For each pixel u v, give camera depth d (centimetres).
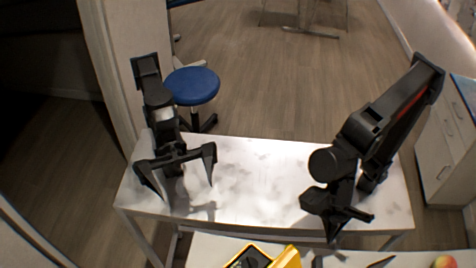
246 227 77.3
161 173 87.3
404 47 315.2
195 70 180.9
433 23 239.1
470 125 125.0
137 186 83.7
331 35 316.1
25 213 160.2
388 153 70.2
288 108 235.2
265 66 274.5
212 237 73.1
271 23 337.6
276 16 352.0
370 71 276.4
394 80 268.3
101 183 182.6
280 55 288.5
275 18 347.8
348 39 319.8
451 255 65.0
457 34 193.9
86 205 170.2
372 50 306.1
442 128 157.1
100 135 212.1
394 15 352.3
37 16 179.4
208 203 80.8
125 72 146.7
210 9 364.0
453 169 138.0
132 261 147.5
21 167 186.5
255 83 256.4
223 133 215.8
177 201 80.9
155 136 61.9
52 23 183.1
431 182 162.0
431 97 58.4
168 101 58.7
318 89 252.9
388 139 69.8
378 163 72.5
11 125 217.6
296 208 79.9
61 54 209.2
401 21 327.2
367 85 260.0
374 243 155.8
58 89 237.1
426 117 232.4
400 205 79.2
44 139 207.4
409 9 299.4
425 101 60.6
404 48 315.2
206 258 69.0
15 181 177.1
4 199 73.2
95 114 228.0
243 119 225.9
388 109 51.6
